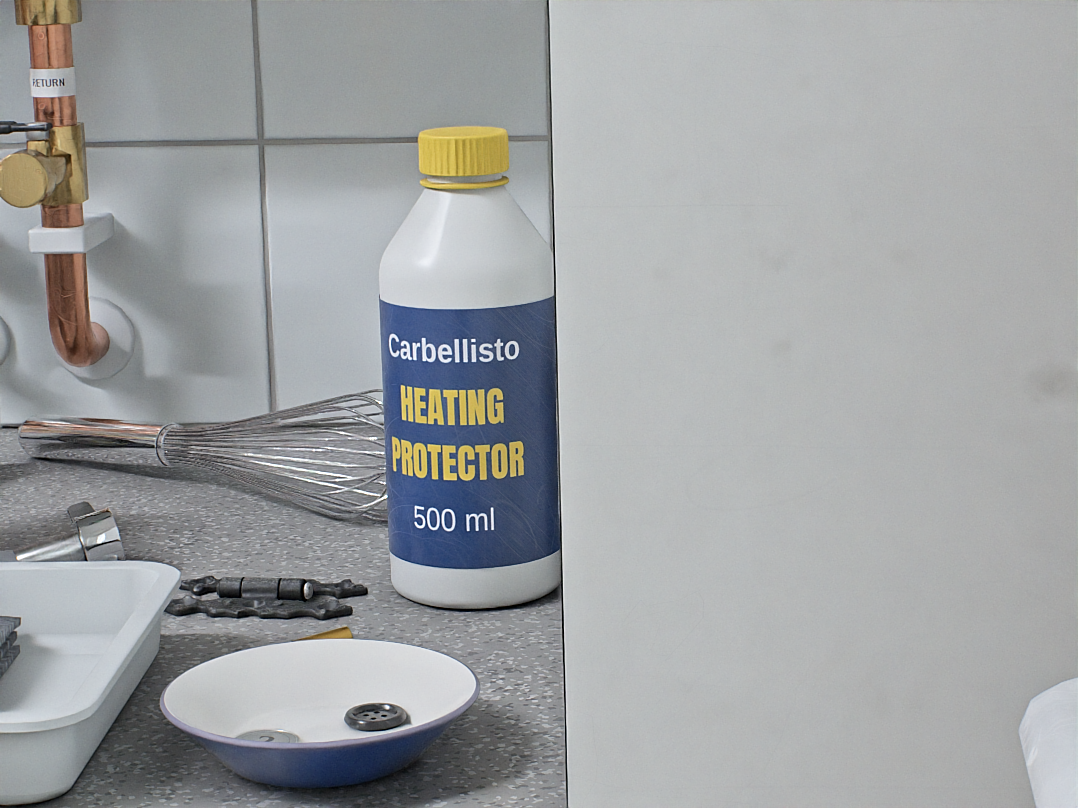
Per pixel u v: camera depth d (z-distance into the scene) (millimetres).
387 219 1319
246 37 1305
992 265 611
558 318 624
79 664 955
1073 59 599
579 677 644
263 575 1077
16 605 973
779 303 618
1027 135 604
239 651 895
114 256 1337
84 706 812
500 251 991
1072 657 631
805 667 638
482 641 980
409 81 1302
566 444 631
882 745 641
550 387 1016
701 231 616
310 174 1318
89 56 1314
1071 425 618
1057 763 480
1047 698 518
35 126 1240
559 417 630
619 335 624
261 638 991
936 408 620
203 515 1176
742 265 617
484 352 992
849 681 638
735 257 617
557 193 617
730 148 611
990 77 601
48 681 936
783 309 618
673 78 608
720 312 620
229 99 1313
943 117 605
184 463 1225
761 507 630
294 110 1311
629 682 644
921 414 621
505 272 990
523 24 1290
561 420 630
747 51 605
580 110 612
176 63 1311
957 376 618
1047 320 613
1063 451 620
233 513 1179
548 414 1016
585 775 650
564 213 618
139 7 1306
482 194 999
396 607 1027
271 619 1015
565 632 642
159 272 1337
